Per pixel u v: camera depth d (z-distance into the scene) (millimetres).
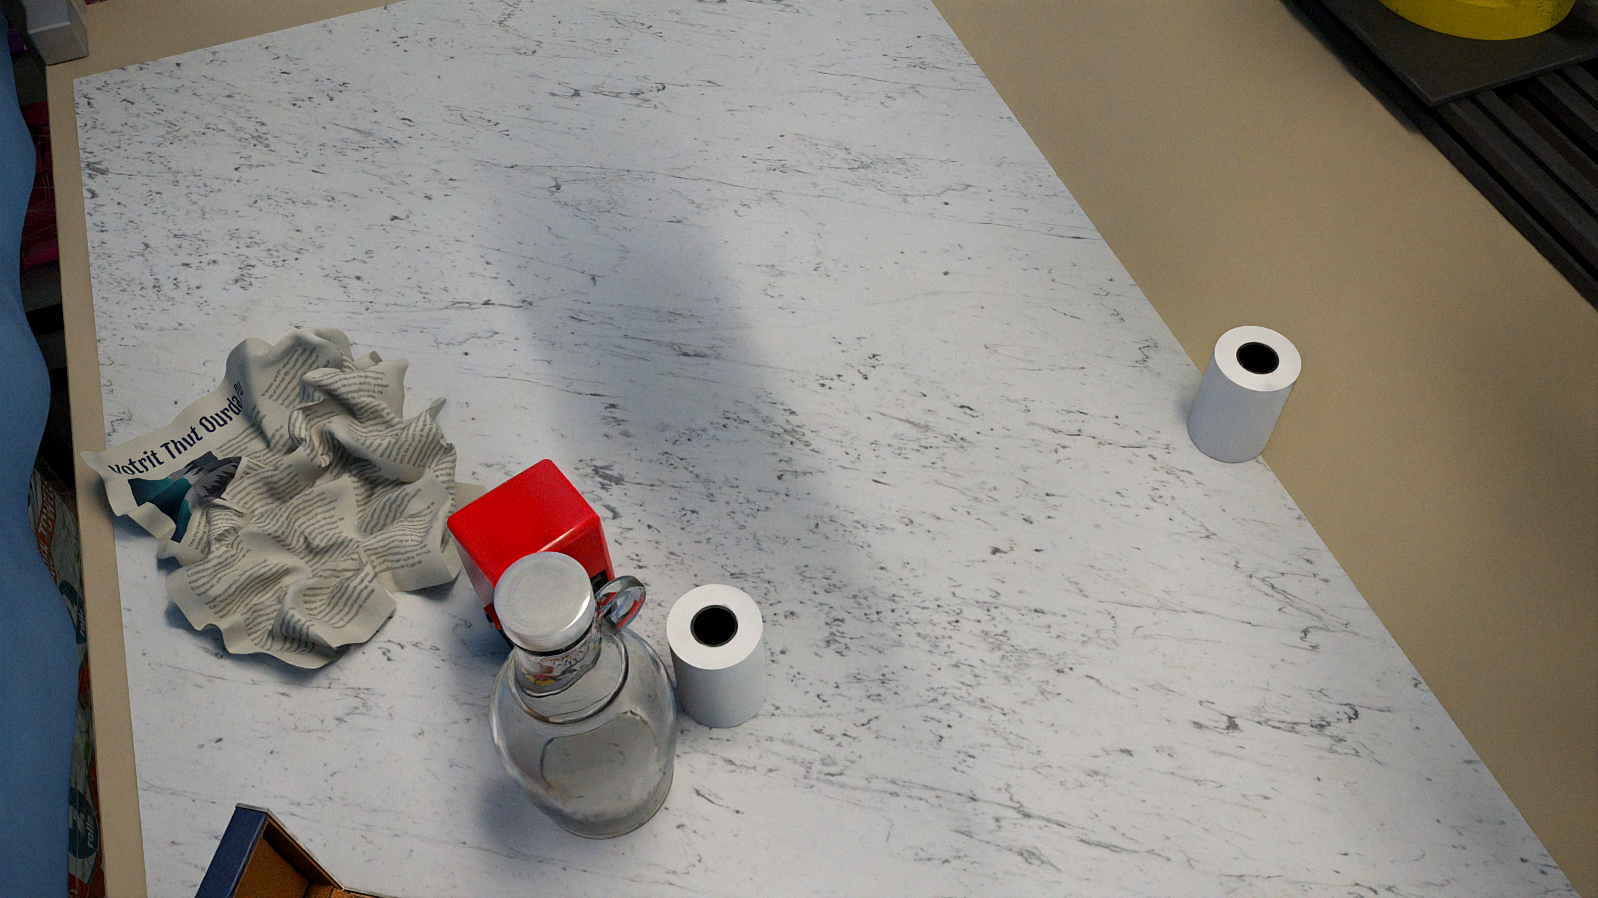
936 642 594
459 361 695
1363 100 804
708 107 809
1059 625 597
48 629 578
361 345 703
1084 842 540
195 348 704
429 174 779
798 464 652
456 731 573
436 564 599
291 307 720
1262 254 731
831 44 842
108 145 799
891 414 669
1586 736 564
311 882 514
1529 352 687
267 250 745
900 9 861
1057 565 616
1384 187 760
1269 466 648
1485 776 552
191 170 785
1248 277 721
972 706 575
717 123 800
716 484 646
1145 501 635
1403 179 763
